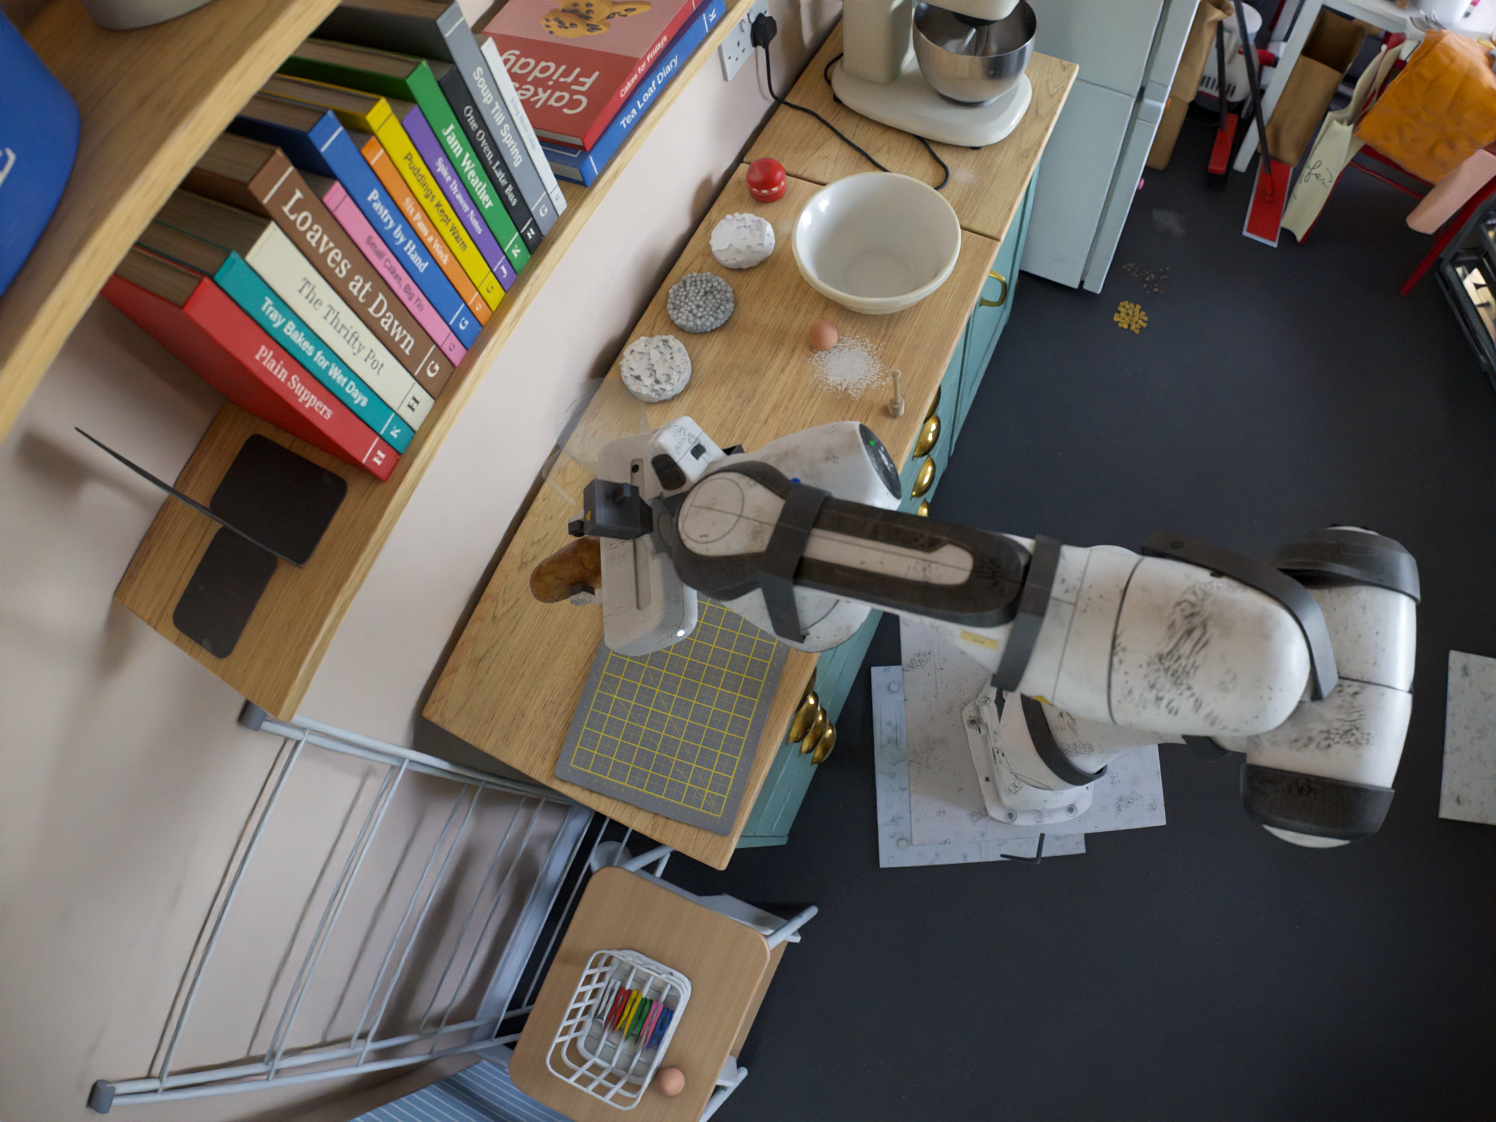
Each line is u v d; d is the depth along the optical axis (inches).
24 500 18.60
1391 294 96.21
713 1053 44.90
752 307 52.18
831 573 21.55
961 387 74.42
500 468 44.19
